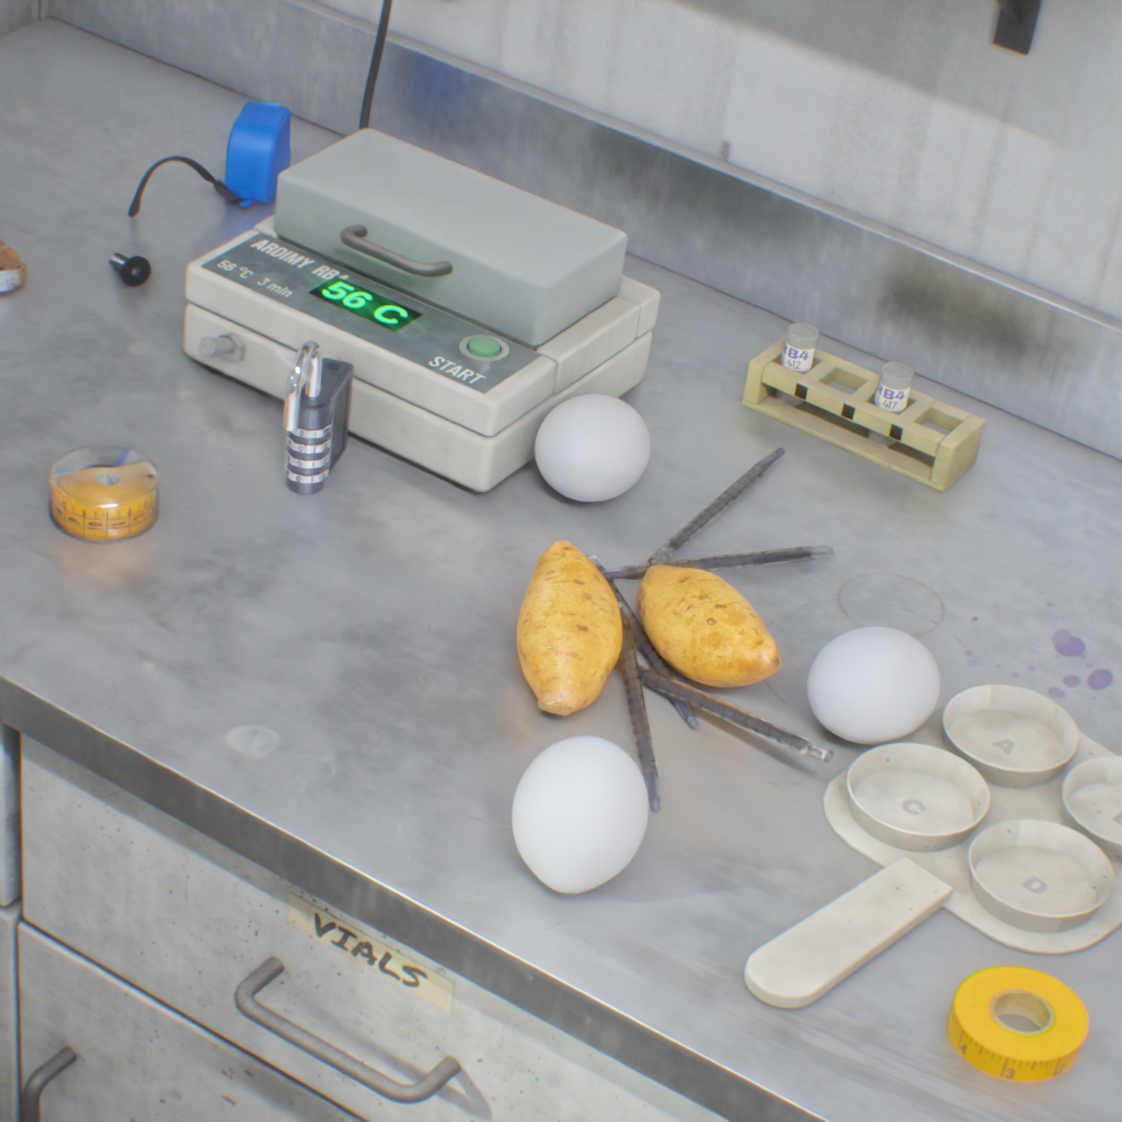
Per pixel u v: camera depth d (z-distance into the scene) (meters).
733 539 1.597
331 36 1.896
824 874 1.377
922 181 1.705
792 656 1.516
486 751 1.426
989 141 1.664
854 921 1.337
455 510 1.592
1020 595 1.583
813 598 1.560
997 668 1.526
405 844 1.364
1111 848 1.395
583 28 1.792
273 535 1.555
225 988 1.481
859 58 1.687
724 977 1.312
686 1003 1.296
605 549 1.577
